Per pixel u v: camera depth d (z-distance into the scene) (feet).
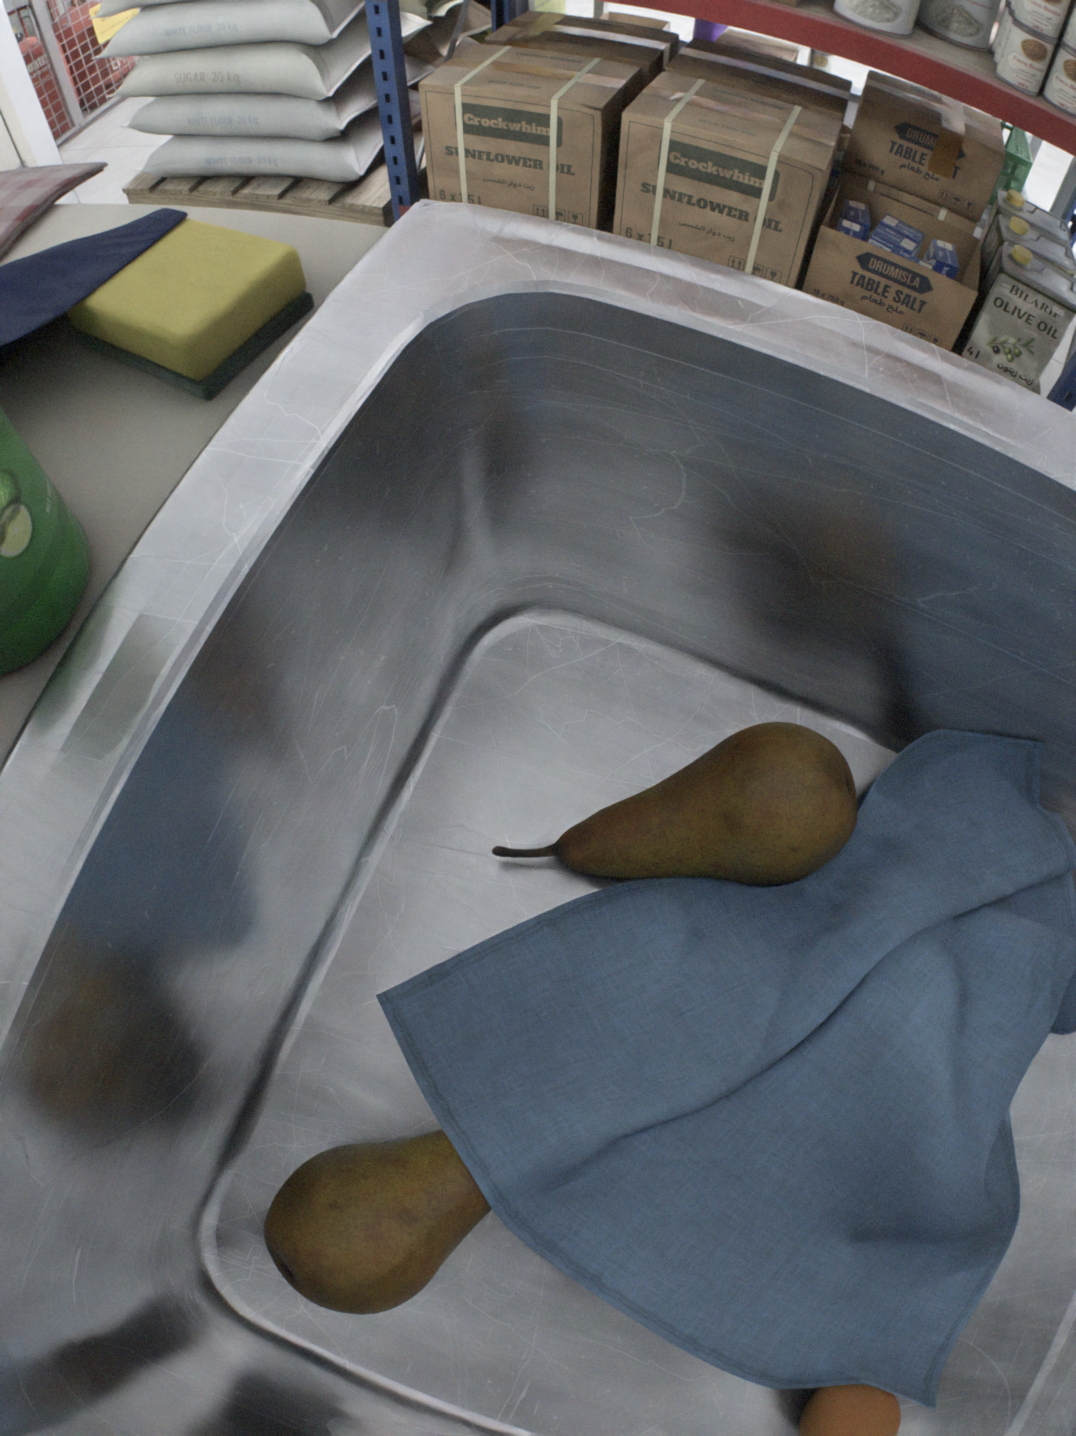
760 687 1.374
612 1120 1.034
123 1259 0.820
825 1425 0.808
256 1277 1.021
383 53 3.681
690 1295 1.010
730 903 1.240
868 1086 1.028
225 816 0.819
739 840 1.088
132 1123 0.792
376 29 3.421
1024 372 3.953
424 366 0.870
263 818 0.903
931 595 1.014
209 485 0.733
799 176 3.530
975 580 0.950
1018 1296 0.961
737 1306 0.999
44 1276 0.649
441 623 1.239
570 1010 1.183
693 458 1.003
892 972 1.057
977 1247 0.985
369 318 0.822
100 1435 0.543
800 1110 1.077
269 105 4.271
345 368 0.792
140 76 4.100
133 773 0.645
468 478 1.087
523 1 4.443
